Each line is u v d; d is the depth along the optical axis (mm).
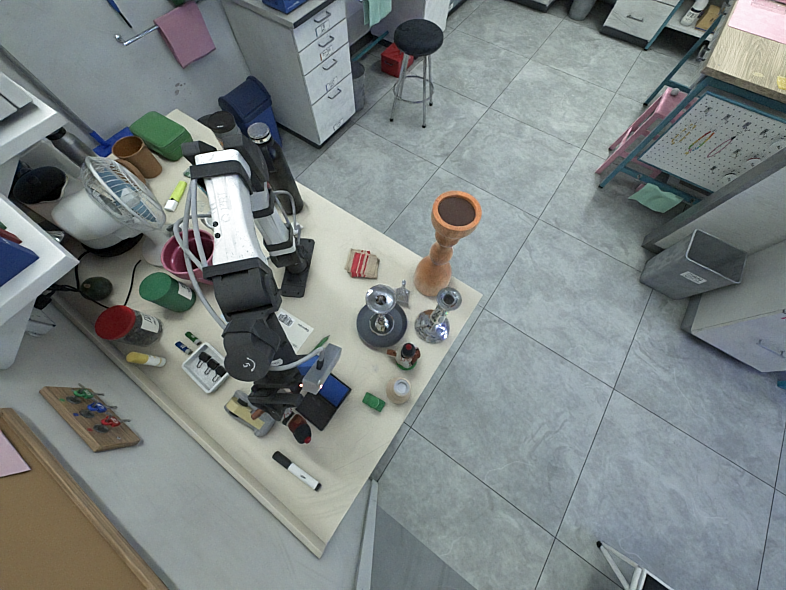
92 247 832
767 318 1229
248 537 496
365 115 2240
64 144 842
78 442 434
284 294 810
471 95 2332
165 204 937
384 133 2169
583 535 1263
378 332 759
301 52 1501
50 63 1181
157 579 323
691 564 1227
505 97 2324
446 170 2036
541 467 1359
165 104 1585
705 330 1460
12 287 394
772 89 1222
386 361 752
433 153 2095
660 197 1732
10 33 1066
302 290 815
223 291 391
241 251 400
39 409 439
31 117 517
